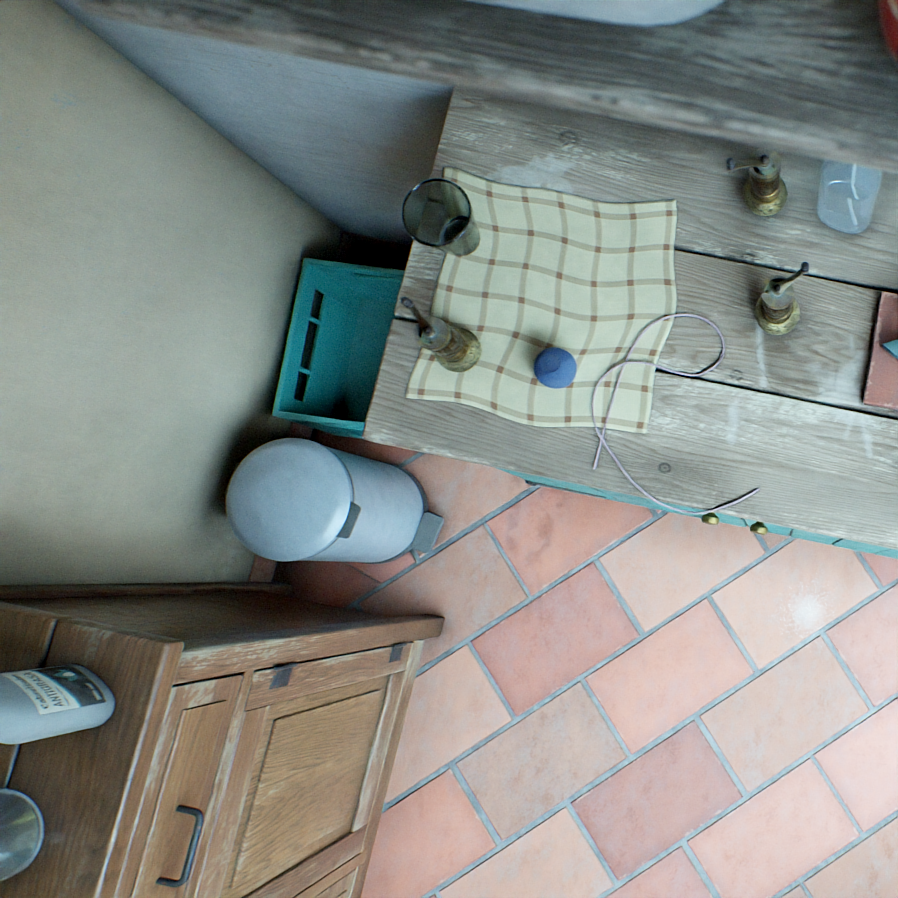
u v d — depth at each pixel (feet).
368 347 6.404
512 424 3.508
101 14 1.791
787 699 6.152
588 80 1.723
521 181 3.626
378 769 5.583
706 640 6.197
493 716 6.134
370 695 5.251
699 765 6.100
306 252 5.867
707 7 1.716
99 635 3.280
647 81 1.723
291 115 4.424
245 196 5.168
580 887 6.006
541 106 3.663
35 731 2.906
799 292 3.573
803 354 3.543
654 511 6.310
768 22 1.738
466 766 6.096
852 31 1.736
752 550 6.270
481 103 3.664
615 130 3.652
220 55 3.929
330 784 4.967
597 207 3.608
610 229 3.599
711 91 1.721
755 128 1.716
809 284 3.577
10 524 4.049
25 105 3.712
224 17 1.736
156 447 4.866
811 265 3.587
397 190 5.190
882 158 1.720
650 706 6.144
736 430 3.507
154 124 4.403
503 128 3.652
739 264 3.586
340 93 4.062
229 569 5.736
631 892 6.003
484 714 6.135
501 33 1.734
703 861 6.026
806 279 3.579
